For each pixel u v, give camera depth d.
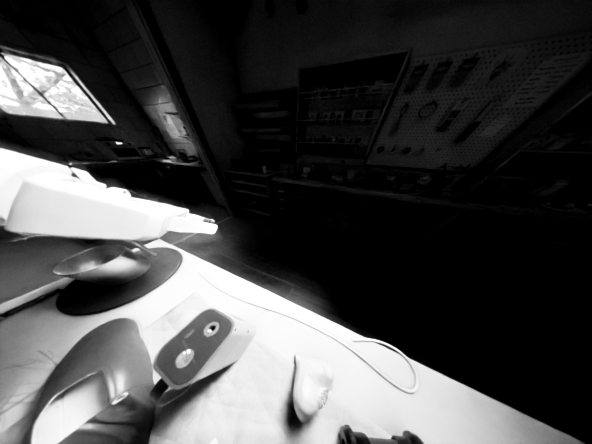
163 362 0.119
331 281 1.177
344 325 0.890
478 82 0.836
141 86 1.883
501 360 0.765
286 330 0.250
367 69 0.979
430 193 0.950
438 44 0.819
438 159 1.155
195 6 0.941
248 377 0.198
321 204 1.387
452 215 0.968
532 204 0.866
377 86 0.926
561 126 0.836
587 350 0.817
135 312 0.268
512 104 0.842
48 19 1.429
